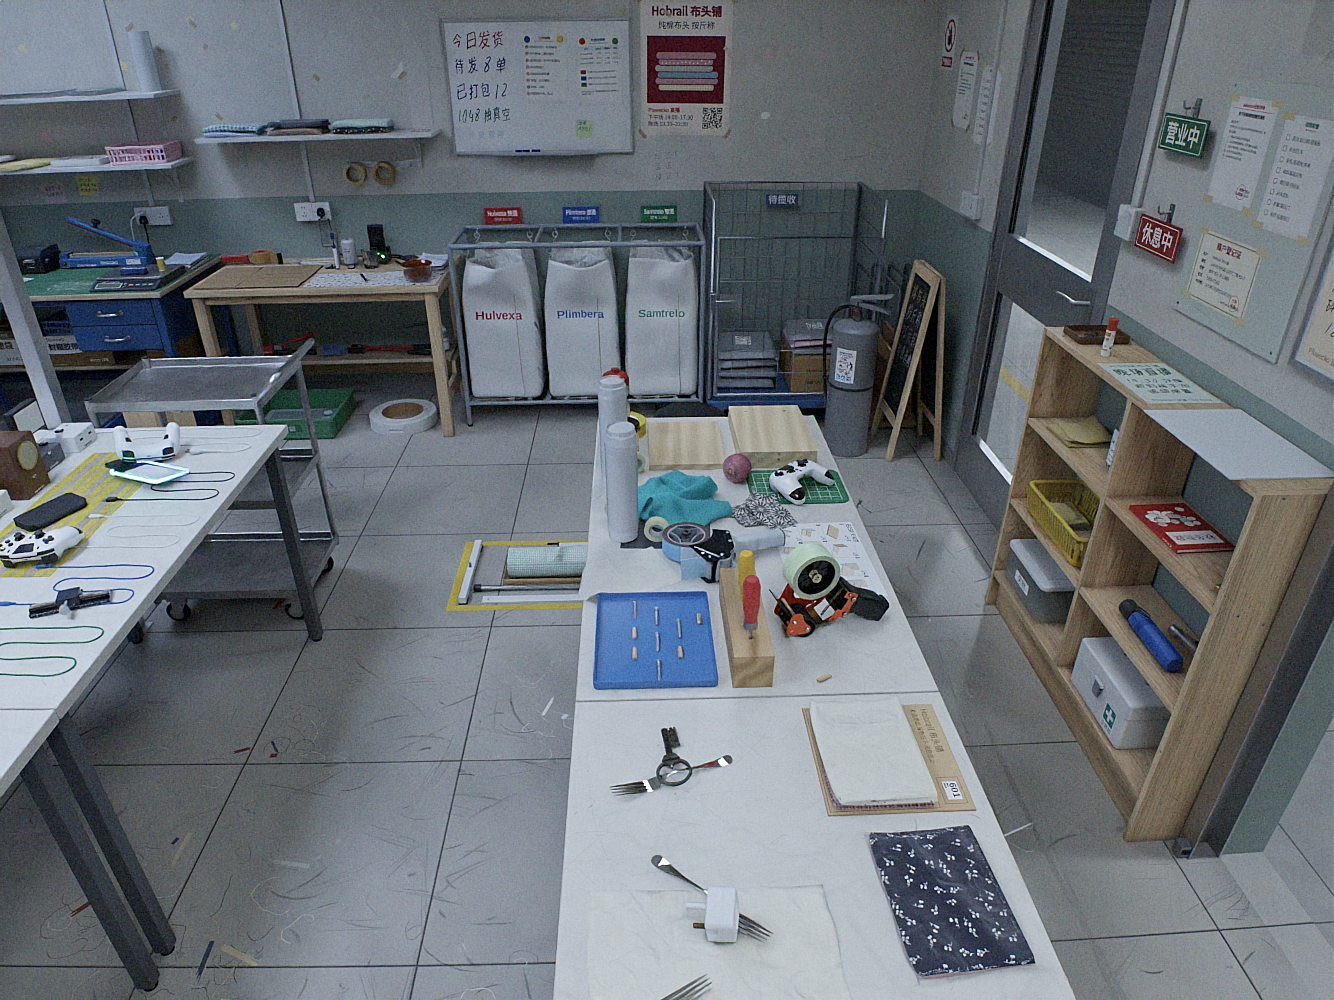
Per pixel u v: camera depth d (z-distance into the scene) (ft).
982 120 11.324
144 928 5.922
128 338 12.492
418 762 7.780
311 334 14.142
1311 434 5.813
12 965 5.996
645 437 7.935
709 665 5.135
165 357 14.146
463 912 6.454
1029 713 8.303
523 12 12.544
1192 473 7.149
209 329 12.794
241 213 13.790
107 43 12.486
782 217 14.147
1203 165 6.874
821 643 5.332
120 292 12.113
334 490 12.272
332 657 9.060
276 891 6.590
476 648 9.196
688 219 14.113
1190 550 6.471
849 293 14.619
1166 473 7.157
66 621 5.511
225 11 12.362
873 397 14.960
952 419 12.753
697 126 13.411
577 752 4.544
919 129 13.536
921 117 13.448
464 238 13.994
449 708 8.393
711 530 6.505
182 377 8.965
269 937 6.247
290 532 8.592
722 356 13.812
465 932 6.308
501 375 13.929
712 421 8.117
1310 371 5.753
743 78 13.094
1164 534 6.636
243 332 14.762
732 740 4.619
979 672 8.835
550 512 11.717
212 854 6.879
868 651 5.263
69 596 5.583
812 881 3.852
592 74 12.957
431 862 6.843
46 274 13.096
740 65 13.002
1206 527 6.726
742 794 4.295
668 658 5.192
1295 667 5.963
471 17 12.549
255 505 8.754
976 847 3.942
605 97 13.123
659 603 5.678
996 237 11.014
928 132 13.445
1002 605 9.620
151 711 8.322
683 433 7.885
